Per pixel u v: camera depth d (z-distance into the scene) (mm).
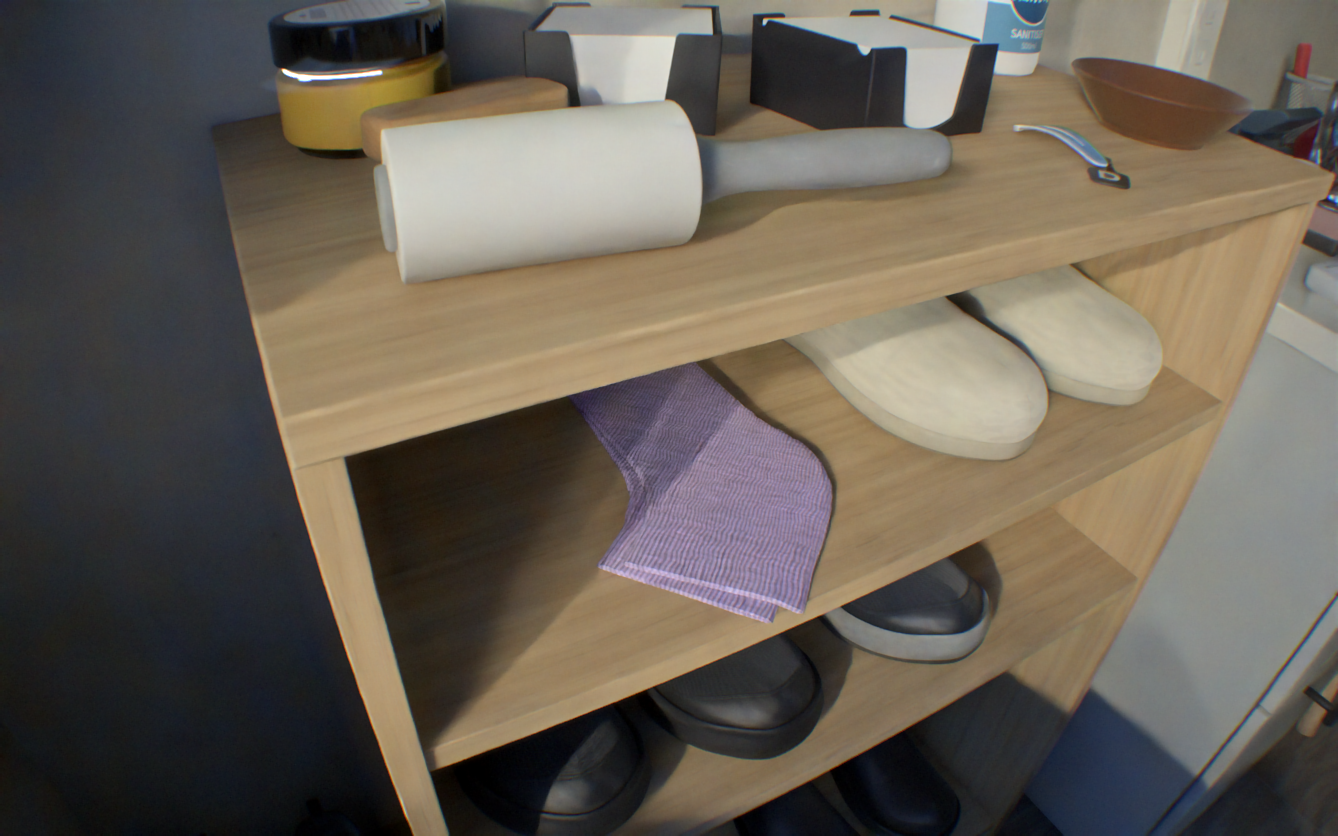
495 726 351
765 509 457
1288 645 623
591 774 470
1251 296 521
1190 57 802
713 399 541
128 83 427
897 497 476
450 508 464
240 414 572
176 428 553
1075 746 886
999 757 887
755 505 460
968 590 591
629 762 490
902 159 315
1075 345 543
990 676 604
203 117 458
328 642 721
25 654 578
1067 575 675
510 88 372
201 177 476
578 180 268
